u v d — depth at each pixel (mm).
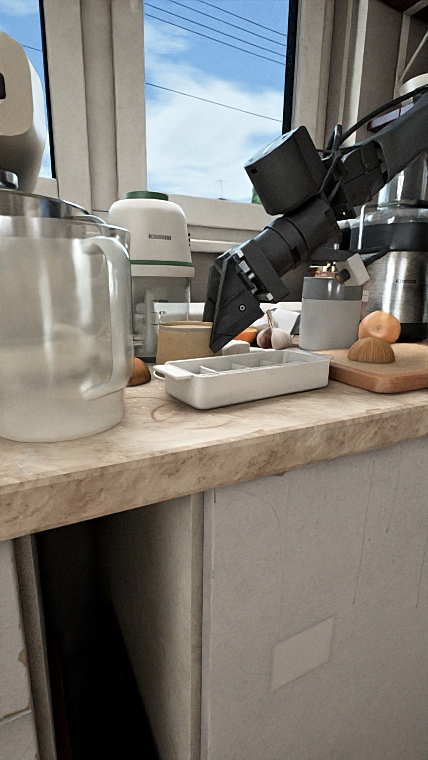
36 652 287
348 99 993
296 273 996
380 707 508
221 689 359
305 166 404
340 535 389
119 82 802
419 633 511
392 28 963
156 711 502
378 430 347
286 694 407
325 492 364
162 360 441
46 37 746
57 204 394
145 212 492
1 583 244
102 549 800
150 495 255
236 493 315
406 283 745
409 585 472
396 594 463
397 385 400
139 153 850
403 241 724
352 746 497
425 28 1008
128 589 593
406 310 756
